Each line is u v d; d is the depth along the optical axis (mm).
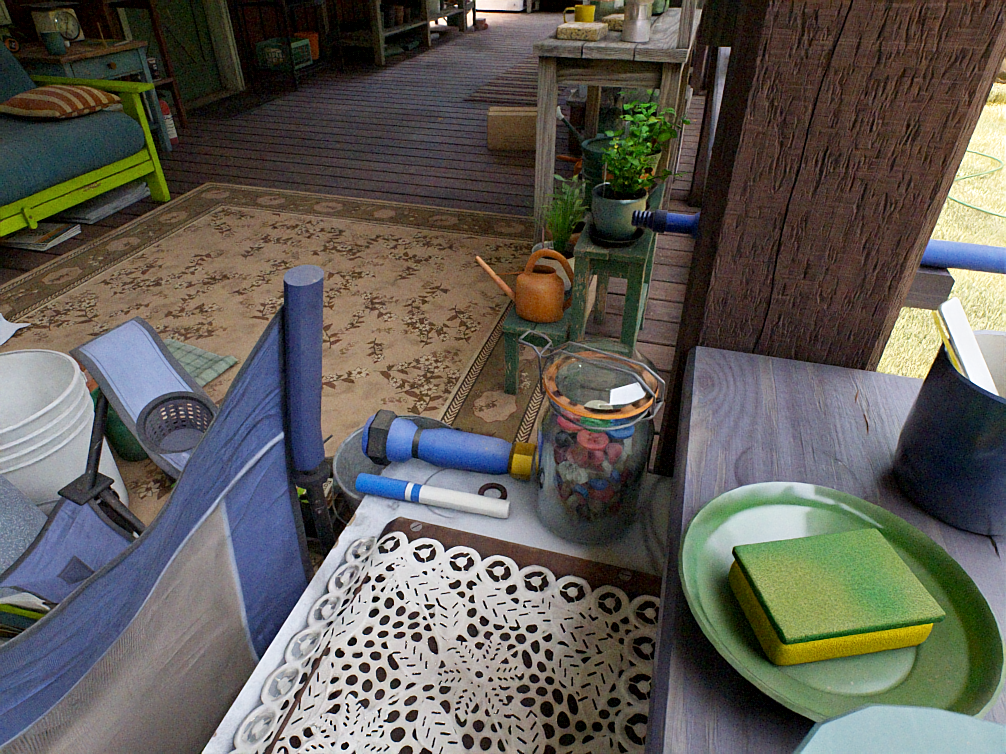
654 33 1906
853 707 263
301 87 5098
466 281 2329
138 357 867
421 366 1884
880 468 391
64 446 1212
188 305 2186
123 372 849
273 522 613
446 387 1799
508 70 5626
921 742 117
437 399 1755
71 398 1216
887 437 415
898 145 392
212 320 2101
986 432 316
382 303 2194
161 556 440
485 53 6393
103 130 2602
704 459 398
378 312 2144
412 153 3639
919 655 285
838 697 269
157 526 363
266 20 5159
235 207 2933
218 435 453
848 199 417
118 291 2268
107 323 2087
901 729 119
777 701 251
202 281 2331
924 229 417
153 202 3008
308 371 517
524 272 1614
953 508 345
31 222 2382
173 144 3772
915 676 276
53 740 447
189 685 594
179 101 3988
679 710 272
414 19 6681
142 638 488
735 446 408
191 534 494
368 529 520
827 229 431
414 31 7056
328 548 660
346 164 3475
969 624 285
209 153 3641
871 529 313
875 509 332
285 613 674
